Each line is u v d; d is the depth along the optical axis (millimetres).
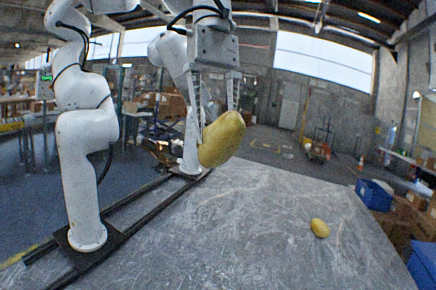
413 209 1994
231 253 544
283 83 13690
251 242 607
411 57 6045
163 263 455
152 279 396
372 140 8020
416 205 1967
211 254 527
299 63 13117
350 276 449
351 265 497
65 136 305
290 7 10413
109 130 405
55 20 290
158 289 373
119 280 359
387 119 8949
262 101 14028
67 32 347
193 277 434
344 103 12179
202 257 509
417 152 4643
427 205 1859
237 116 276
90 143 362
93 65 20806
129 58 18378
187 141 974
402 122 7119
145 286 370
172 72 483
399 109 7364
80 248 360
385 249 555
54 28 305
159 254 482
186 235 588
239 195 926
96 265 371
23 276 216
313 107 9310
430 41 4107
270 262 523
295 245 609
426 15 3970
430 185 3407
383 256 515
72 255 338
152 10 3992
